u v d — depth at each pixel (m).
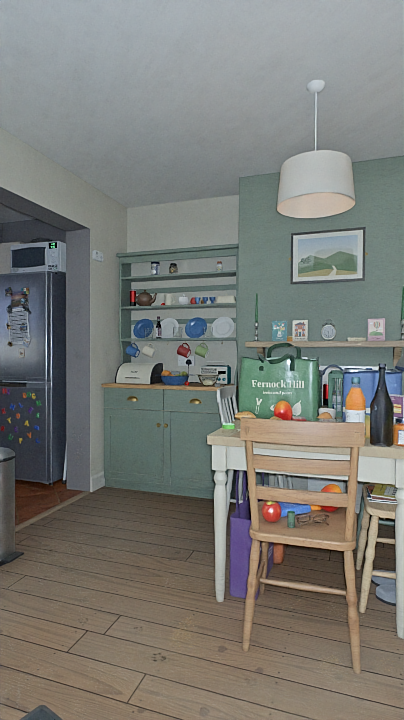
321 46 1.904
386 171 2.977
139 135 2.687
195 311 3.820
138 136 2.699
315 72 2.080
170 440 3.422
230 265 3.710
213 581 2.134
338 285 3.090
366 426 1.836
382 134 2.664
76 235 3.520
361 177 3.030
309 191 2.012
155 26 1.791
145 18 1.748
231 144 2.798
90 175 3.293
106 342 3.714
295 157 2.067
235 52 1.944
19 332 3.639
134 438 3.533
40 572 2.216
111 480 3.634
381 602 1.959
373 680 1.490
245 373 2.419
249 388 2.412
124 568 2.260
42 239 4.343
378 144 2.791
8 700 1.399
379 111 2.412
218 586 1.953
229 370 3.562
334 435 1.474
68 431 3.572
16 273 3.641
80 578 2.158
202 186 3.502
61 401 3.740
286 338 3.112
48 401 3.581
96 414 3.580
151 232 3.949
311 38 1.856
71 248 3.537
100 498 3.349
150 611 1.884
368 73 2.086
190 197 3.750
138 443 3.521
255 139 2.732
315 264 3.134
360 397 1.744
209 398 3.308
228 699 1.406
